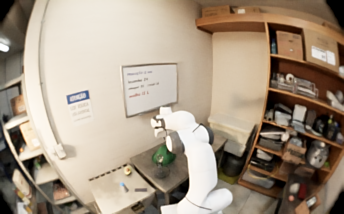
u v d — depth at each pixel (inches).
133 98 46.87
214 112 89.48
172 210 26.05
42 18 13.82
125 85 43.31
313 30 15.18
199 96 76.72
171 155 46.68
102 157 42.74
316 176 25.92
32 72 18.75
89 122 37.15
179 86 62.79
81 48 29.04
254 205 45.58
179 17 51.15
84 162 37.36
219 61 75.62
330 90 21.99
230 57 69.05
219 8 48.37
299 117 36.67
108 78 38.64
